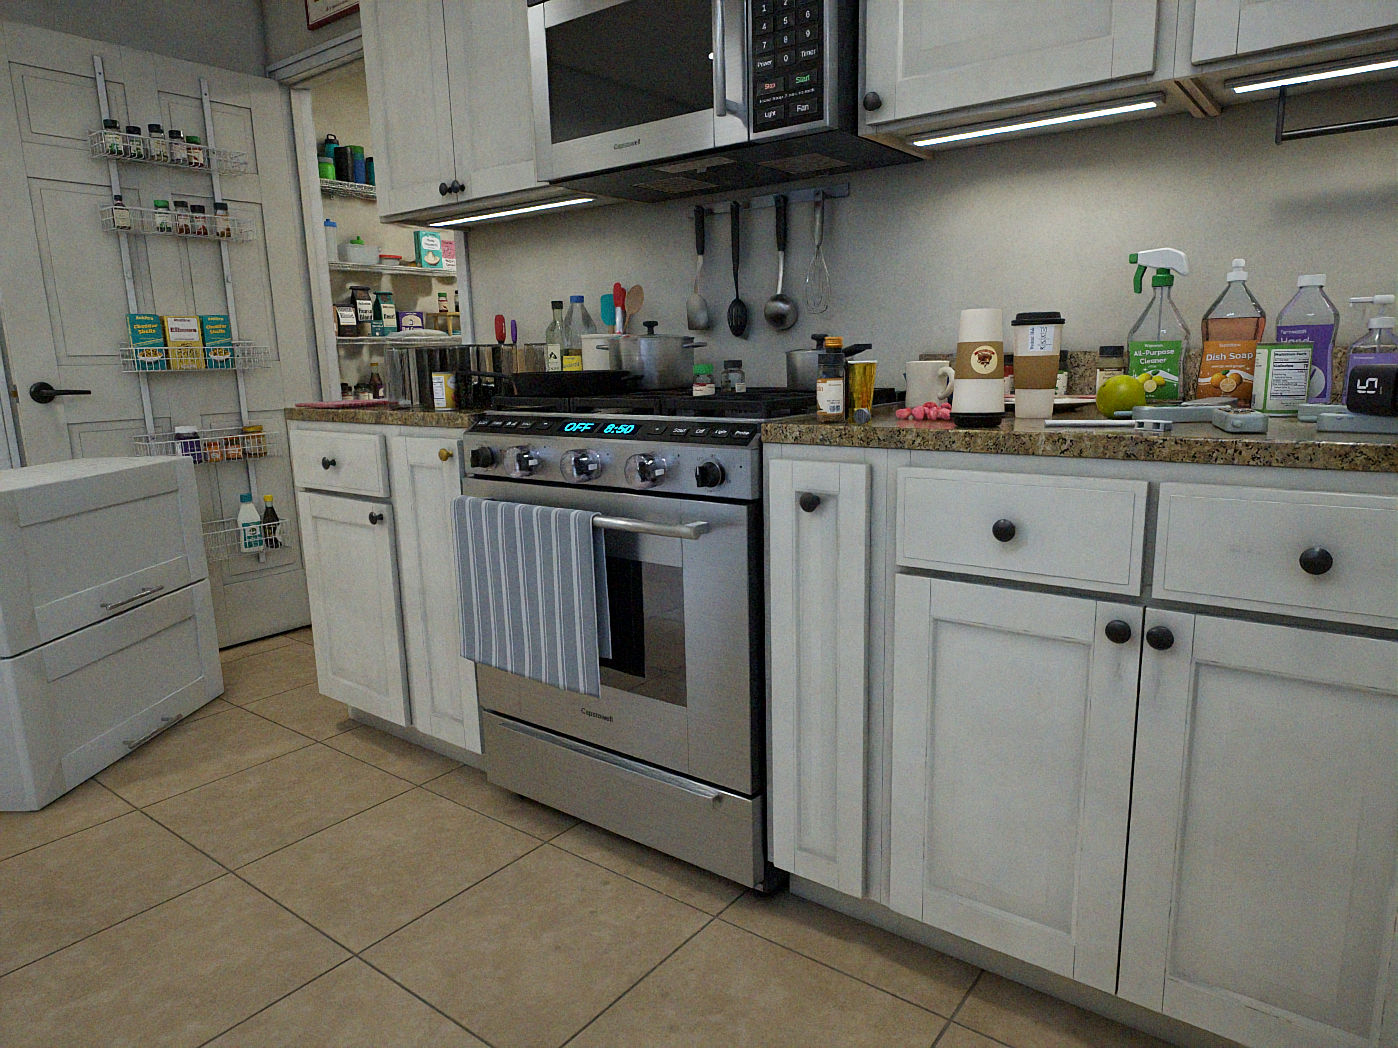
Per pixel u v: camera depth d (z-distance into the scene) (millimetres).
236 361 3245
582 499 1752
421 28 2320
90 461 2652
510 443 1870
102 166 2865
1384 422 1109
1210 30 1305
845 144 1745
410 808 2119
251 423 3319
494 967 1559
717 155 1814
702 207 2247
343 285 4272
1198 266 1649
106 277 2905
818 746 1538
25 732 2111
